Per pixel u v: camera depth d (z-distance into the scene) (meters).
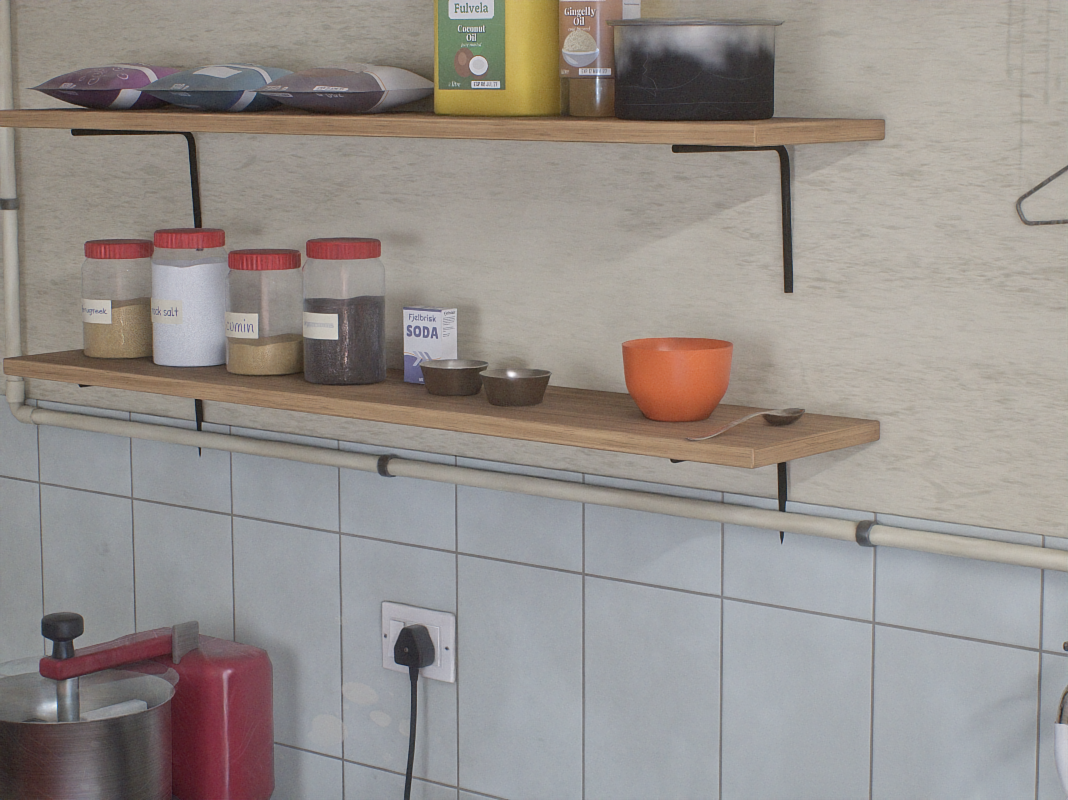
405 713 3.126
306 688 3.238
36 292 3.519
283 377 2.998
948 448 2.587
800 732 2.737
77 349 3.290
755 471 2.749
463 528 3.028
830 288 2.659
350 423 3.146
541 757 2.987
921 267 2.584
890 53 2.580
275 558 3.248
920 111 2.564
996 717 2.575
